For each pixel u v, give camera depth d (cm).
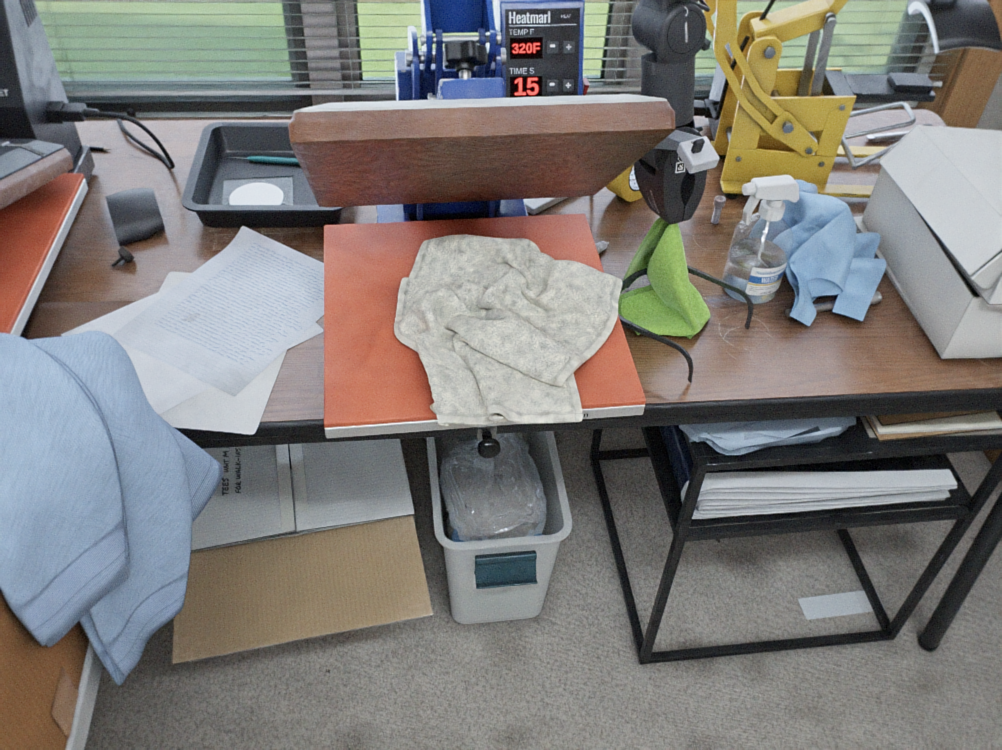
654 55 113.5
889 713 176.9
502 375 111.3
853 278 138.6
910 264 139.1
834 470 154.4
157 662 177.5
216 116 183.9
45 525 80.7
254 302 133.9
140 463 90.9
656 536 202.7
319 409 120.4
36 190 133.1
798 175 157.8
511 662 180.5
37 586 81.2
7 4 127.1
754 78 144.4
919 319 136.9
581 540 201.1
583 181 119.2
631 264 132.9
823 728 174.2
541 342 113.1
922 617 191.7
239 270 138.7
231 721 170.1
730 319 136.4
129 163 157.4
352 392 110.6
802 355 131.6
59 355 87.3
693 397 124.9
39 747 85.9
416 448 217.1
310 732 169.3
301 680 176.1
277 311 132.8
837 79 151.9
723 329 134.8
